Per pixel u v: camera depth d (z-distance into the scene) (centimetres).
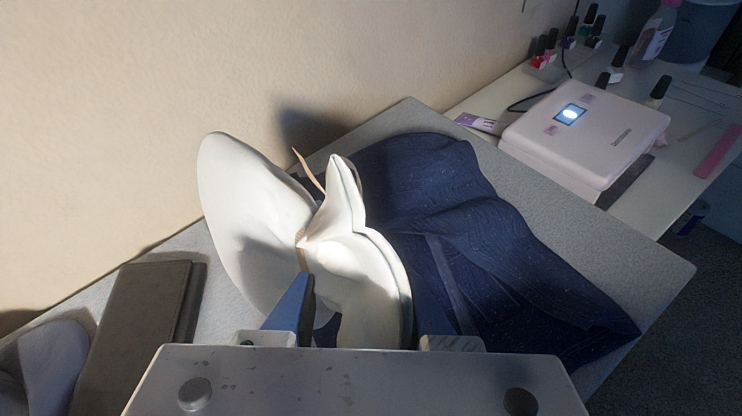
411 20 65.0
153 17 41.6
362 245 10.7
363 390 7.7
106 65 41.5
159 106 47.4
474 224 46.4
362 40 61.0
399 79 71.6
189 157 54.0
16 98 38.4
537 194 52.9
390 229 49.4
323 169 60.0
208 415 7.2
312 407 7.4
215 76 49.6
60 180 45.3
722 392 109.0
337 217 10.7
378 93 70.2
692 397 109.0
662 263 45.0
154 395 7.5
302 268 14.5
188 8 43.2
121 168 48.9
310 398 7.5
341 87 63.9
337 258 12.9
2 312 50.1
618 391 111.7
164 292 45.7
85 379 40.2
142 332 42.9
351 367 8.1
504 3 77.9
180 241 54.0
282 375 7.9
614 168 57.7
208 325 45.7
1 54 35.8
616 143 60.7
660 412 107.5
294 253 14.7
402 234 50.1
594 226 48.9
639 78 84.9
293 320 11.6
